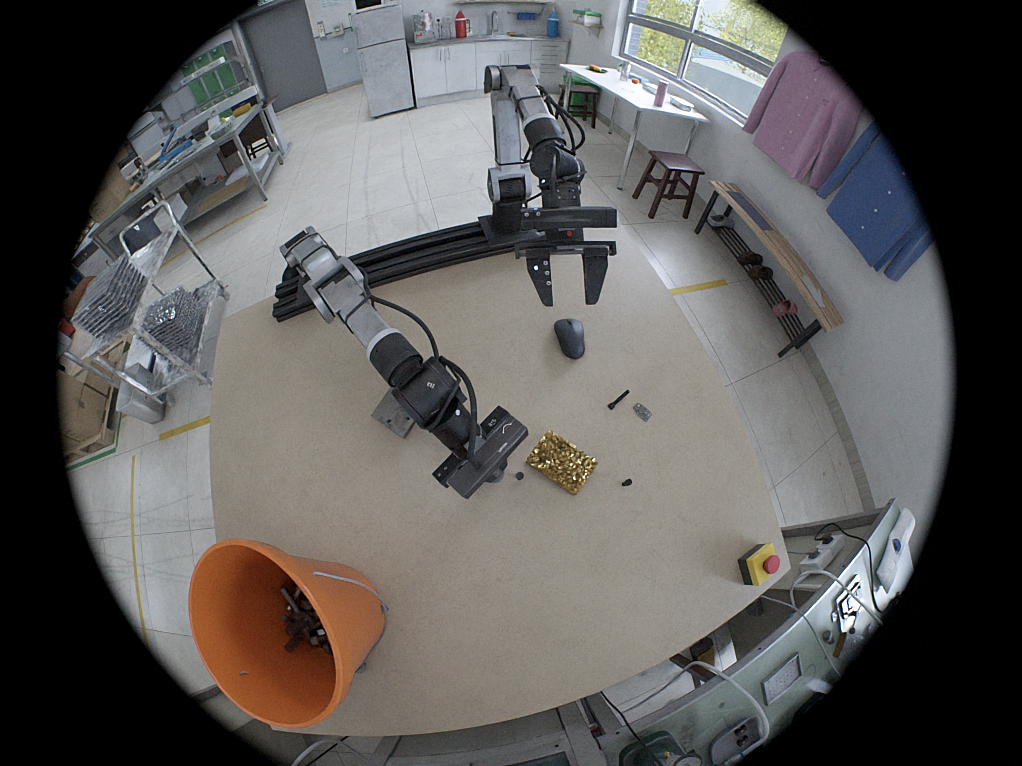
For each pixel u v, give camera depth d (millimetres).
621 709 839
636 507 578
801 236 1339
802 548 795
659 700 842
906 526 420
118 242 1639
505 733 433
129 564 888
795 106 865
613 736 348
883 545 439
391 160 2358
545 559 539
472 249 792
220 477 567
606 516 572
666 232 1975
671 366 707
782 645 385
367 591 451
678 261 1854
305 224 2008
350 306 457
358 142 2606
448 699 406
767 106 1028
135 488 1111
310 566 355
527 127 429
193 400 1399
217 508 534
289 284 761
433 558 536
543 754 330
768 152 1203
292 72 3278
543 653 457
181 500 1139
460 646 461
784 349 1519
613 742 334
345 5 2489
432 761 341
